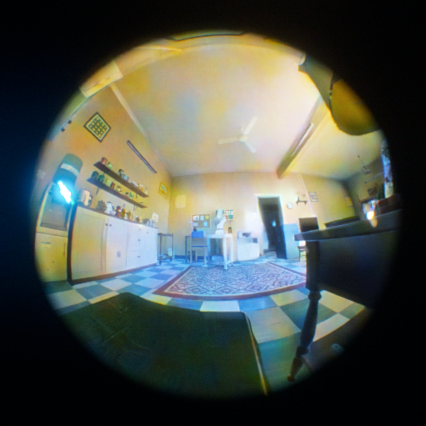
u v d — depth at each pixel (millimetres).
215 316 233
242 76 952
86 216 696
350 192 3239
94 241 774
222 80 1053
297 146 2186
